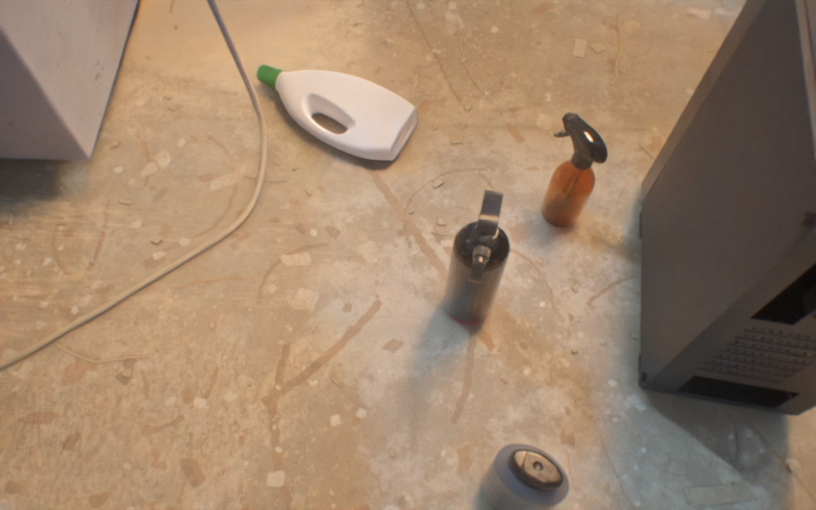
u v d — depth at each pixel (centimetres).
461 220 107.1
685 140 90.3
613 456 89.6
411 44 125.6
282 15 128.5
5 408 91.6
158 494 86.5
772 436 91.3
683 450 90.2
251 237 104.9
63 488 86.7
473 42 126.1
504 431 90.9
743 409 93.0
